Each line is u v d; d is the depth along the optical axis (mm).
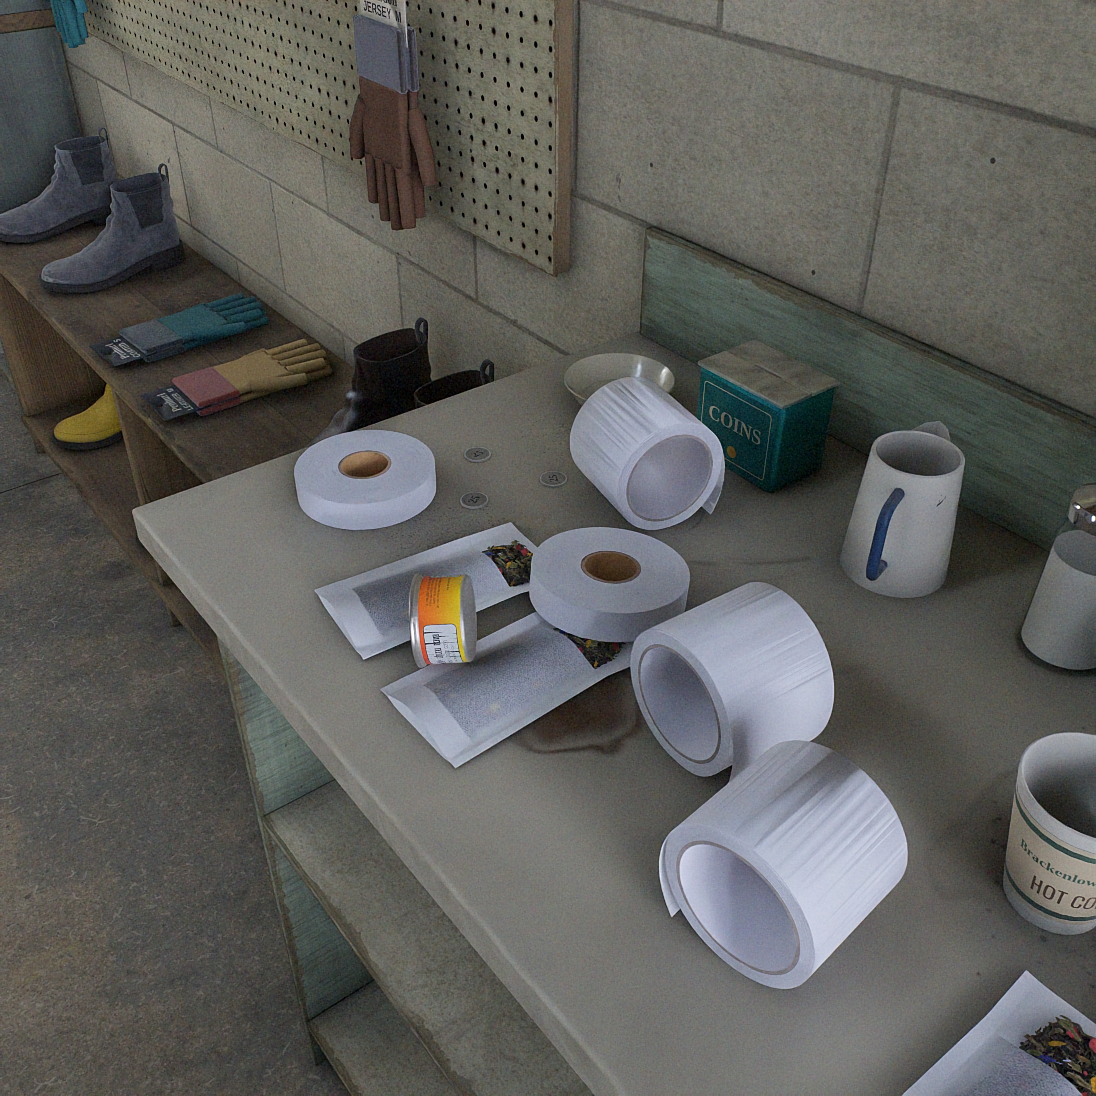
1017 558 928
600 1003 607
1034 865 621
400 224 1449
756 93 1023
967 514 979
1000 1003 603
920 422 990
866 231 982
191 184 2213
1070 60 792
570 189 1285
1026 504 934
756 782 610
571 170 1271
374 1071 1398
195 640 2077
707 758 715
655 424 903
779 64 992
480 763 745
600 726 771
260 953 1652
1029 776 645
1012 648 839
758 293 1089
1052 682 810
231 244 2160
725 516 974
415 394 1469
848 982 618
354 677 810
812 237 1032
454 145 1395
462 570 888
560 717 778
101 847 1803
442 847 690
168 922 1693
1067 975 623
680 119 1110
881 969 625
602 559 882
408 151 1376
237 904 1719
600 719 777
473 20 1275
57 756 1958
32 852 1794
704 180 1114
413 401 1607
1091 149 803
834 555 930
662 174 1158
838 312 1023
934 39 868
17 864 1776
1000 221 879
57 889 1739
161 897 1728
